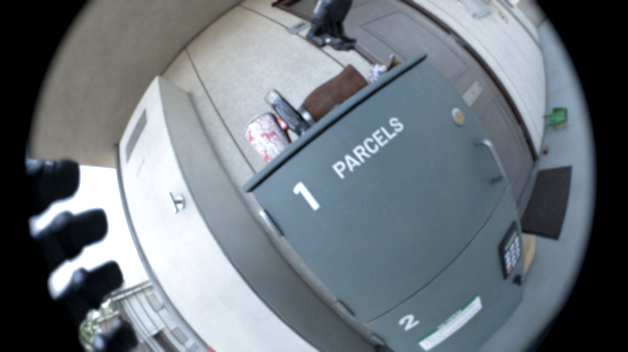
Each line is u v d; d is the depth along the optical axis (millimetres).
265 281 439
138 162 493
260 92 696
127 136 546
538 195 292
